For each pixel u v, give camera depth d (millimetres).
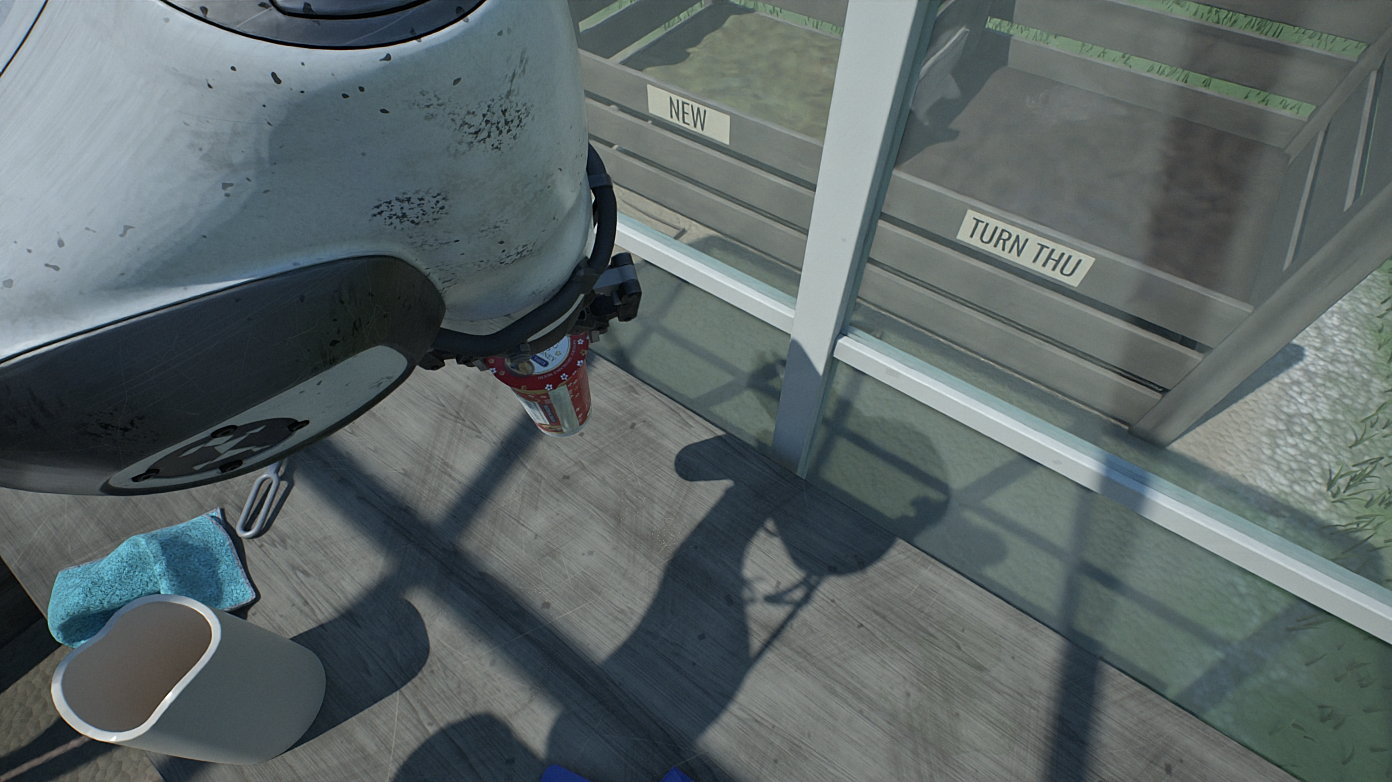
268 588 637
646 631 610
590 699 575
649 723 563
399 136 117
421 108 114
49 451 126
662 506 687
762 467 714
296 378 141
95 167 107
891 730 558
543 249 201
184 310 125
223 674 458
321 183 120
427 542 665
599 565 649
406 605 626
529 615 619
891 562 648
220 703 460
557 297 227
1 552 662
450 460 723
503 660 595
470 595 631
